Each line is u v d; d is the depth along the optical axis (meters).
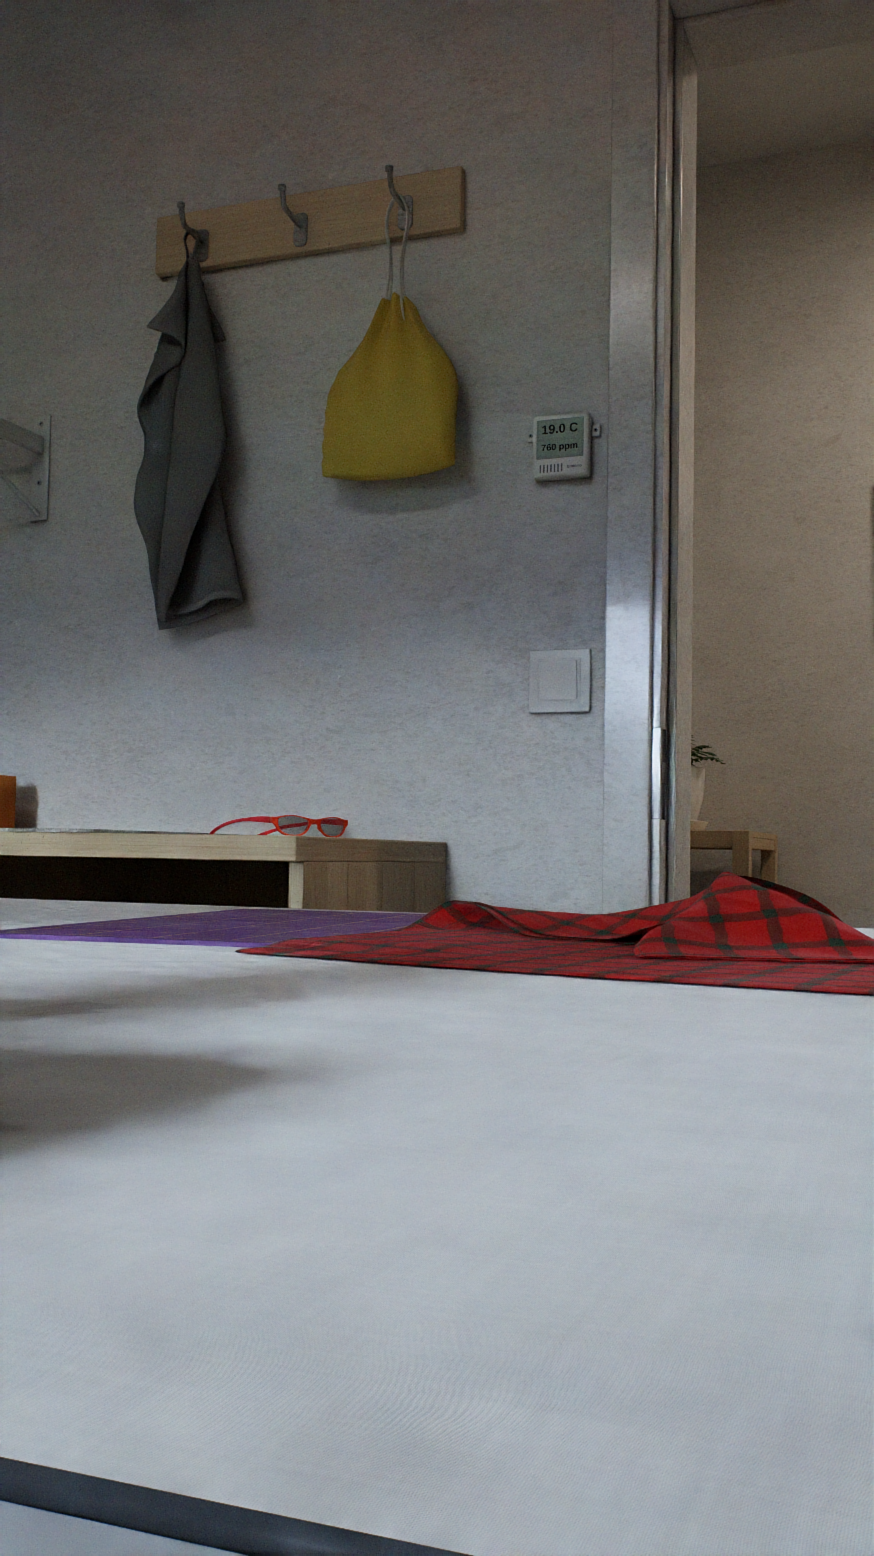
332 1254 0.192
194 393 2.019
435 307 1.968
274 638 2.030
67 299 2.199
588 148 1.899
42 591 2.183
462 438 1.941
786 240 3.084
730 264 3.126
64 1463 0.125
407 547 1.962
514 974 0.656
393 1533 0.114
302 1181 0.235
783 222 3.088
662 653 1.825
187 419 2.017
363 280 2.011
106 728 2.126
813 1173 0.248
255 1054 0.381
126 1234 0.200
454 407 1.886
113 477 2.148
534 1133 0.279
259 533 2.049
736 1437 0.134
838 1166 0.254
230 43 2.117
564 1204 0.222
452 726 1.922
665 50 1.867
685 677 1.912
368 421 1.899
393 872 1.735
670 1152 0.263
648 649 1.813
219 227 2.083
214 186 2.112
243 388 2.073
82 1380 0.145
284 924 1.014
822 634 3.006
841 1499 0.121
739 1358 0.155
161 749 2.088
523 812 1.877
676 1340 0.160
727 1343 0.160
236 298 2.087
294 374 2.043
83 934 0.851
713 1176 0.244
